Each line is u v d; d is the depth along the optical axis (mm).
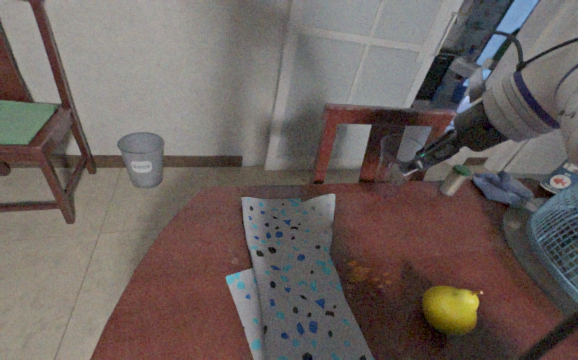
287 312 392
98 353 334
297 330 378
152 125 1624
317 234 534
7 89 1252
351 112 715
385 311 445
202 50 1440
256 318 398
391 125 789
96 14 1244
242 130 1800
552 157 2659
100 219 1394
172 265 441
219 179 1816
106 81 1418
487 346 432
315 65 1601
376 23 1527
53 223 1330
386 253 545
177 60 1440
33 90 1368
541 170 2738
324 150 756
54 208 1273
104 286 1137
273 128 1776
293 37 1455
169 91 1527
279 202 605
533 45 1975
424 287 497
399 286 489
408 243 579
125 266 1220
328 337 390
